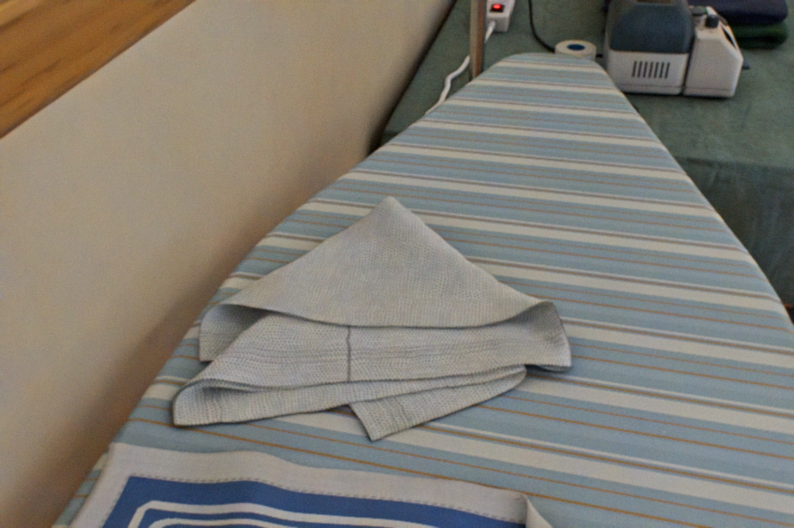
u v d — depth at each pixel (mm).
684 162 894
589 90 726
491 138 654
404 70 1129
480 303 462
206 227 570
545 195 577
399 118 1000
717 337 446
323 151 812
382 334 444
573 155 625
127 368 487
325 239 539
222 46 558
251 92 617
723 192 892
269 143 667
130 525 352
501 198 575
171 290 530
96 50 146
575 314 466
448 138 656
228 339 453
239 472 368
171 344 540
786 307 1174
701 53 981
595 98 712
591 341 446
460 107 705
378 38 968
